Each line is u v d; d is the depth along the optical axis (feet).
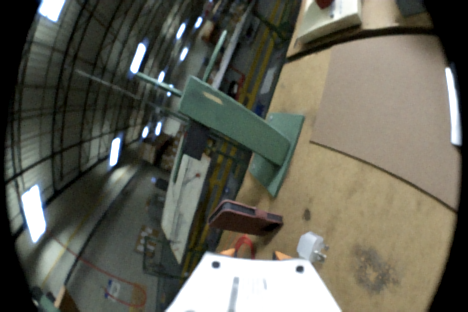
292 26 6.018
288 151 0.995
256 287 0.186
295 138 0.959
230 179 7.692
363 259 0.341
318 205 0.677
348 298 0.324
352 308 0.282
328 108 0.744
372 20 0.369
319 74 0.872
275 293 0.169
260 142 0.905
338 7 0.557
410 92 0.209
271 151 0.950
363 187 0.448
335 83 0.706
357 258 0.370
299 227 0.754
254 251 1.063
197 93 0.709
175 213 6.296
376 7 0.303
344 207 0.522
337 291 0.390
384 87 0.362
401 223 0.220
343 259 0.434
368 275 0.288
